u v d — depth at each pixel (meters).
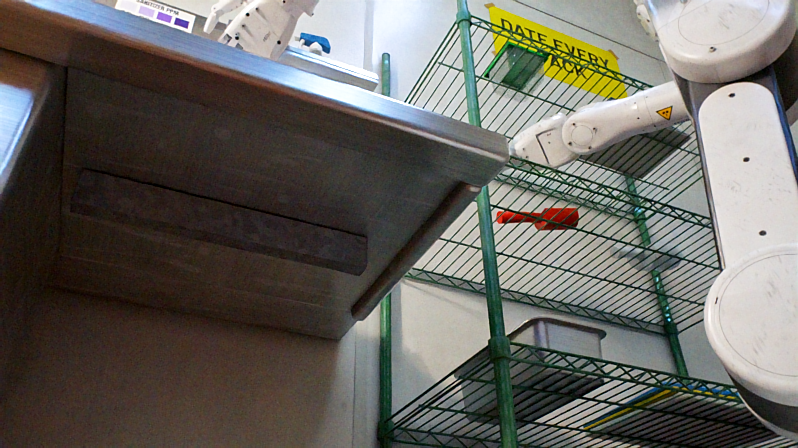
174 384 1.206
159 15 1.333
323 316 1.300
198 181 0.942
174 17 1.348
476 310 1.608
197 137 0.865
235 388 1.250
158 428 1.153
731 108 0.794
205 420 1.195
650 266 1.595
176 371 1.220
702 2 0.856
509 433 0.907
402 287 1.550
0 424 1.055
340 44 1.936
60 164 0.897
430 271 1.599
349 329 1.350
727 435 1.398
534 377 1.131
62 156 0.896
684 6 0.869
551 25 2.540
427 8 2.236
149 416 1.158
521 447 1.450
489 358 0.982
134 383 1.177
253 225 0.982
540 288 1.743
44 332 1.159
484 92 2.114
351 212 1.008
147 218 0.915
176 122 0.841
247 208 0.997
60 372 1.135
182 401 1.196
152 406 1.169
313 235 1.019
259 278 1.174
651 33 1.335
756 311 0.633
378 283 1.172
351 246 1.039
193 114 0.829
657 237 2.087
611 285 1.870
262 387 1.274
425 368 1.455
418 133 0.835
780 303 0.625
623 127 1.218
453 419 1.416
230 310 1.276
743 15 0.810
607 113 1.223
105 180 0.918
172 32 0.740
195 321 1.288
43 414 1.089
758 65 0.804
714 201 0.750
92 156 0.895
